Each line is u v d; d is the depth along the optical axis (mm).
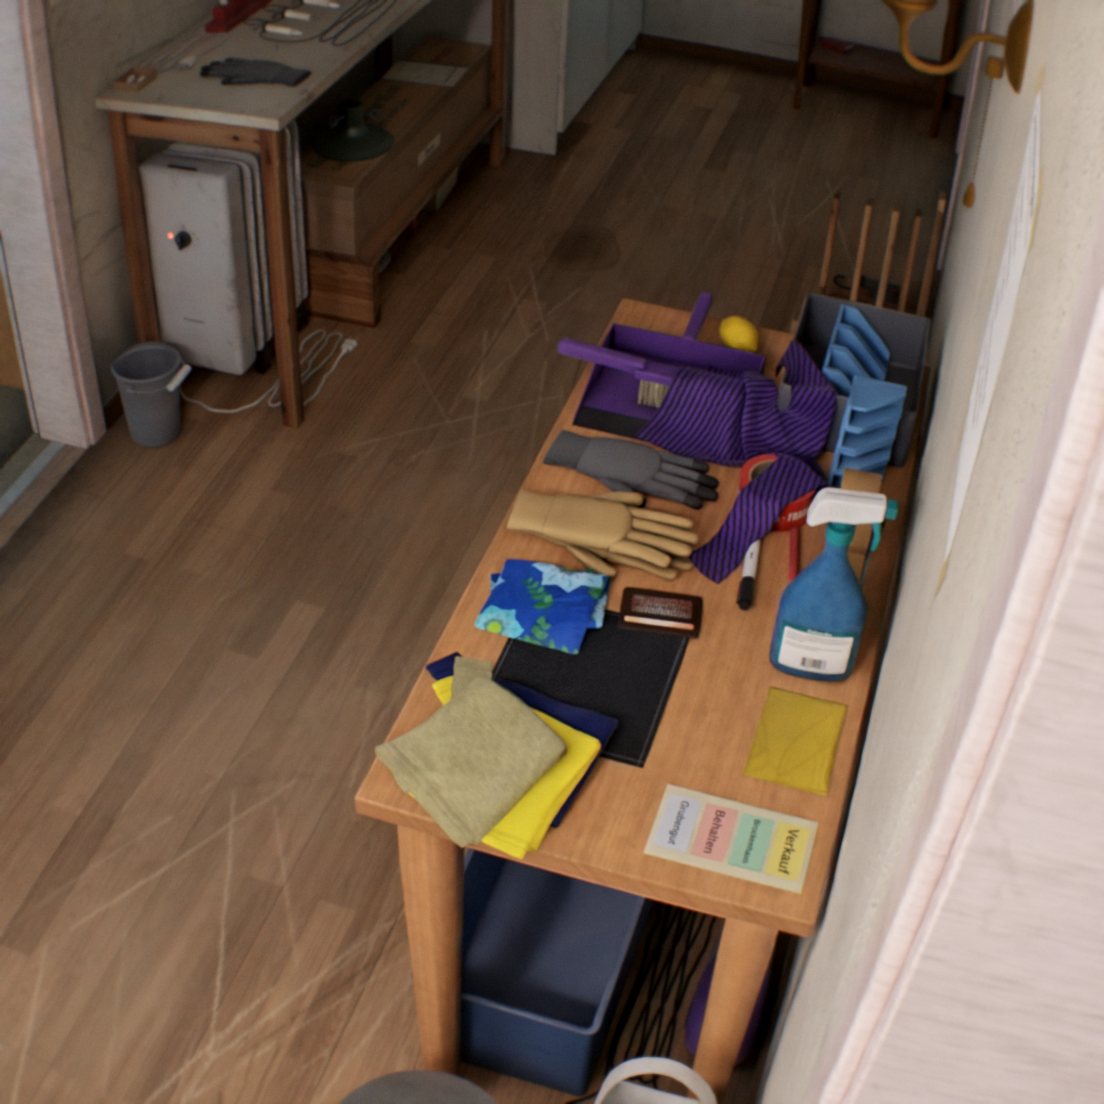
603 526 1872
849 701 1716
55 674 2727
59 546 3003
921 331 2202
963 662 672
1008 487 643
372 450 3278
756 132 4623
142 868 2399
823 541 1933
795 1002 1644
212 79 2936
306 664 2776
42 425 3253
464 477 3215
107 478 3178
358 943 2310
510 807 1562
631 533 1874
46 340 3073
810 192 4313
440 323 3678
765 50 5001
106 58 2891
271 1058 2139
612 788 1609
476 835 1545
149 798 2514
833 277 3931
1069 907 488
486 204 4166
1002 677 453
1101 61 547
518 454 3283
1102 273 364
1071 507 405
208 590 2919
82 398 3180
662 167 4390
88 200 2989
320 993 2234
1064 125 687
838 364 2128
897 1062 583
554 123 4352
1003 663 450
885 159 4529
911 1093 596
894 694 1269
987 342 1023
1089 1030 531
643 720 1682
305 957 2284
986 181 1652
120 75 2966
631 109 4714
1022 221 880
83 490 3144
